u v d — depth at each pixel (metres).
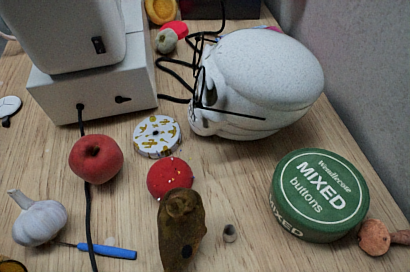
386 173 0.353
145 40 0.433
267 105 0.298
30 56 0.338
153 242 0.320
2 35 0.533
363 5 0.338
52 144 0.421
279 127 0.340
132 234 0.328
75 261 0.314
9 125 0.452
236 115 0.300
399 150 0.324
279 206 0.299
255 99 0.294
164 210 0.280
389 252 0.296
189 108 0.376
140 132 0.402
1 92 0.504
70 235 0.333
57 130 0.438
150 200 0.353
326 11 0.416
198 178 0.367
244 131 0.362
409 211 0.326
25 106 0.477
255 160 0.377
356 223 0.275
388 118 0.332
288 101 0.294
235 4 0.565
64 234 0.334
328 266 0.292
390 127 0.331
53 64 0.348
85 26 0.317
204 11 0.585
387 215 0.319
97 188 0.369
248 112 0.310
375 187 0.341
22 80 0.521
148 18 0.623
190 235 0.273
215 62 0.305
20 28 0.306
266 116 0.313
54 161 0.401
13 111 0.461
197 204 0.279
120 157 0.345
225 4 0.568
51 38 0.321
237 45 0.295
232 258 0.304
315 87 0.304
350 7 0.362
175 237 0.274
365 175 0.351
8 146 0.425
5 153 0.417
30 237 0.294
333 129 0.399
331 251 0.300
